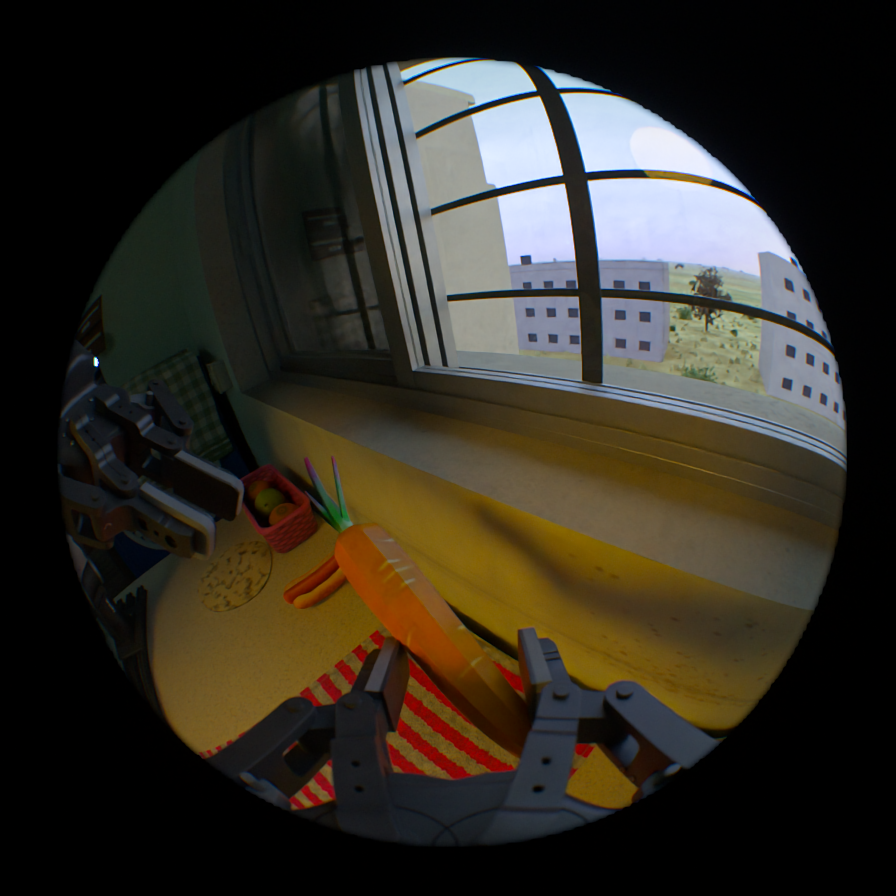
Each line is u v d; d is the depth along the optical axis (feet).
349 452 1.221
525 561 0.790
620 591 0.609
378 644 1.112
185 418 0.449
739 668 0.429
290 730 0.212
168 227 2.757
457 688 0.329
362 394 1.517
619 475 0.738
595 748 0.652
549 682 0.281
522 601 0.900
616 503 0.662
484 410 1.033
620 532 0.591
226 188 1.581
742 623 0.407
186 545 0.321
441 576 1.214
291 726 0.218
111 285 2.293
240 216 1.797
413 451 1.009
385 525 1.345
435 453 0.976
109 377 2.843
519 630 0.389
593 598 0.679
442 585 1.258
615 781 0.514
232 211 1.727
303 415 1.502
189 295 2.784
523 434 0.971
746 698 0.409
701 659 0.512
